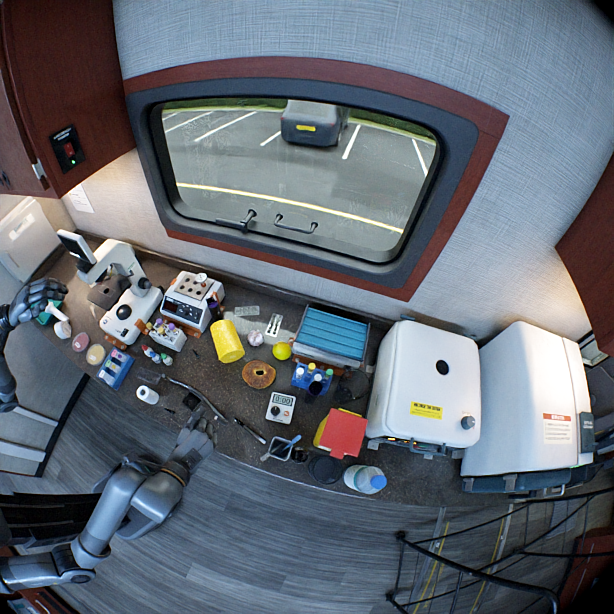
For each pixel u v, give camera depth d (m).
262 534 0.995
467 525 0.897
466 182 0.404
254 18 0.279
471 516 0.935
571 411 0.335
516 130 0.272
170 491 0.310
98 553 0.198
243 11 0.267
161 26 0.297
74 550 0.178
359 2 0.213
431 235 0.535
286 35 0.301
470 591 0.488
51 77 0.233
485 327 0.699
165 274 1.017
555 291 0.464
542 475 0.273
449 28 0.192
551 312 0.519
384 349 0.728
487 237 0.476
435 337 0.640
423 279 0.653
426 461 0.584
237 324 0.881
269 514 1.082
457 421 0.485
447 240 0.529
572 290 0.425
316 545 0.952
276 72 0.366
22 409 0.851
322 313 0.803
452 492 0.505
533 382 0.411
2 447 0.622
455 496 0.494
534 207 0.359
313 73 0.351
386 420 0.513
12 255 0.708
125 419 1.361
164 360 0.742
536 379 0.414
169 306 0.837
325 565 0.857
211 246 0.866
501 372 0.542
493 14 0.124
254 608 0.629
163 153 0.667
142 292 0.859
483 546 0.740
